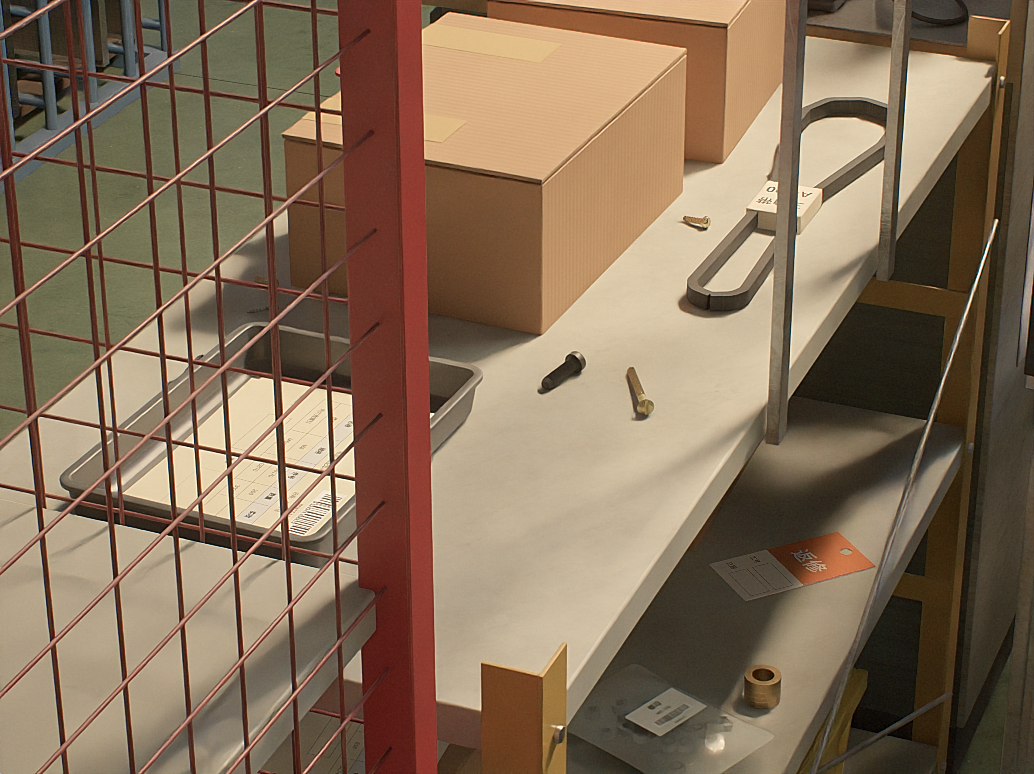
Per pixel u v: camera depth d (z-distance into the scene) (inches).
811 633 95.39
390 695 54.83
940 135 95.05
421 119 49.73
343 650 52.80
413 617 53.84
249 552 47.28
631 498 72.60
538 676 62.32
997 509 118.08
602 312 82.65
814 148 94.05
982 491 114.28
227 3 213.82
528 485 73.25
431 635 54.97
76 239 174.20
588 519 71.63
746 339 80.98
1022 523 125.36
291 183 82.66
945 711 114.27
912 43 106.15
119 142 188.58
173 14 211.62
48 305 165.61
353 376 51.65
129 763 44.68
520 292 80.86
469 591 68.48
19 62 52.21
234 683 50.90
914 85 99.30
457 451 74.94
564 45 88.60
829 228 88.08
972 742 124.50
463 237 80.86
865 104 96.44
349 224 50.14
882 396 114.09
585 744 89.48
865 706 121.42
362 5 47.97
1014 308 113.11
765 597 97.50
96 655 51.76
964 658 118.30
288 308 47.01
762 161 93.04
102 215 177.54
